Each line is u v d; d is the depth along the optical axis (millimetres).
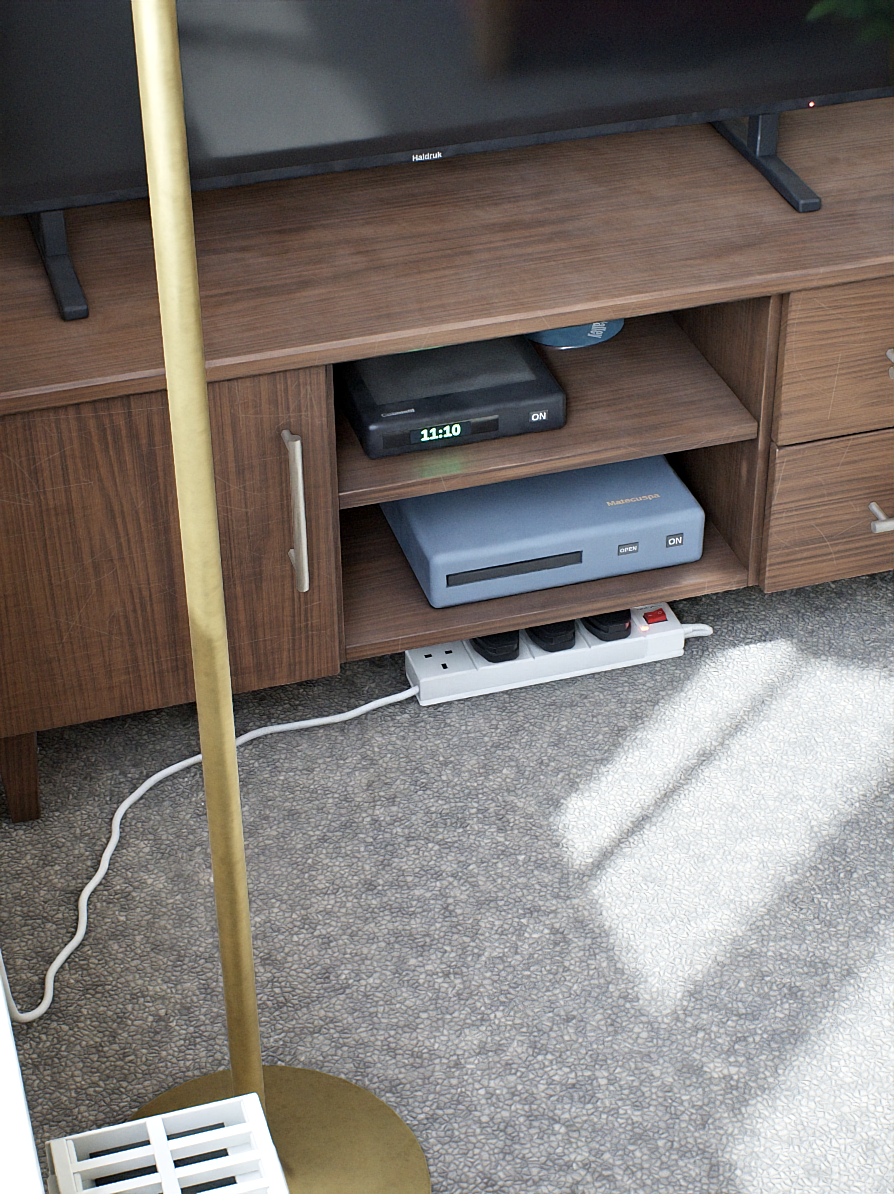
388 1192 1817
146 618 2089
